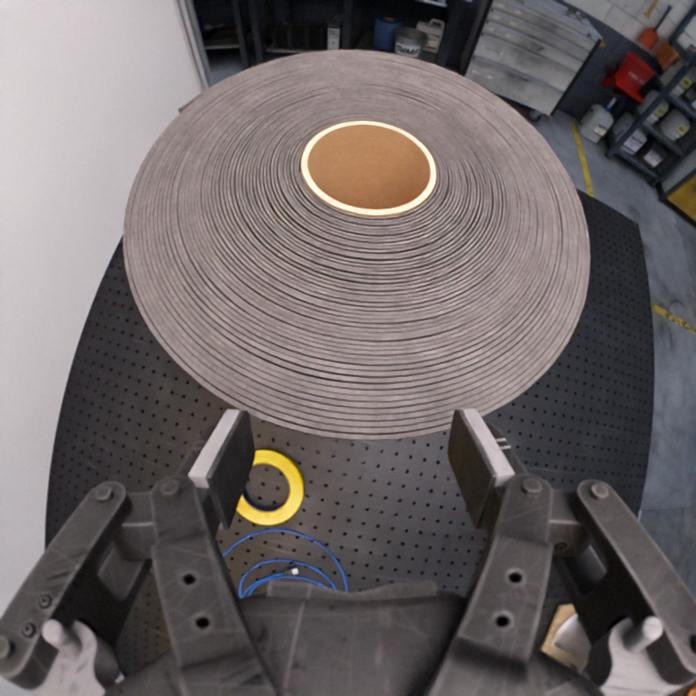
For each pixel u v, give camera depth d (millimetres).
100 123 392
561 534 63
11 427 359
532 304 168
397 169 220
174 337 150
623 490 531
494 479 76
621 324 617
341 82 200
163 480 71
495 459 82
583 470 537
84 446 484
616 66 1408
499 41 1365
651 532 1336
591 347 597
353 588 469
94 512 56
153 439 502
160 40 407
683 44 840
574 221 185
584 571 60
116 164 483
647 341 615
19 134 240
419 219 173
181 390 525
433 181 179
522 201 183
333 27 1504
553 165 196
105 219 514
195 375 147
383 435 147
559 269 174
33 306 387
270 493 499
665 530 1339
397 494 512
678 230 1925
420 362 156
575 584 57
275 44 1674
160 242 161
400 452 528
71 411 495
